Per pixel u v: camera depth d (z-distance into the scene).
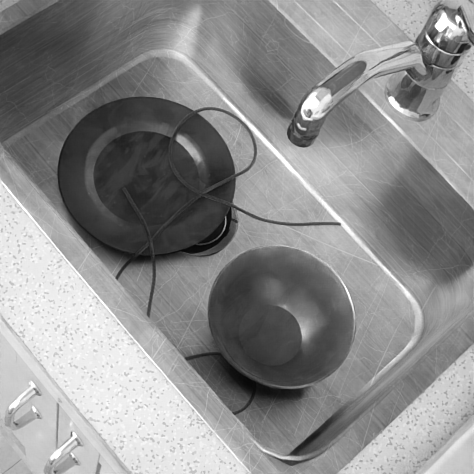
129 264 1.043
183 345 1.017
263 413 1.002
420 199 0.988
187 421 0.800
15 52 0.959
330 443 0.812
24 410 1.213
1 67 0.961
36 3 0.939
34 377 1.023
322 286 1.023
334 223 1.104
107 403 0.794
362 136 1.002
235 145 1.127
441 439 0.833
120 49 1.108
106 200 1.063
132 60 1.145
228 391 1.005
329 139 1.047
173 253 1.057
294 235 1.093
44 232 0.842
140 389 0.804
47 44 0.991
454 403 0.849
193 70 1.159
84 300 0.826
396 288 1.089
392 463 0.816
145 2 1.069
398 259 1.072
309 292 1.035
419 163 0.958
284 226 1.095
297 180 1.123
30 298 0.818
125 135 1.100
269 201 1.105
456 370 0.862
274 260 1.020
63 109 1.105
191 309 1.035
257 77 1.083
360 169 1.035
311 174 1.108
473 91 0.996
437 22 0.850
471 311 0.887
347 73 0.739
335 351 0.992
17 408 1.040
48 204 0.854
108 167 1.080
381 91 0.970
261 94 1.095
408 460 0.819
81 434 1.006
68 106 1.108
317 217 1.108
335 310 1.015
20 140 1.080
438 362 0.859
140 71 1.145
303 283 1.035
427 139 0.956
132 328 0.821
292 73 1.032
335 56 0.977
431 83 0.909
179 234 1.053
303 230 1.097
